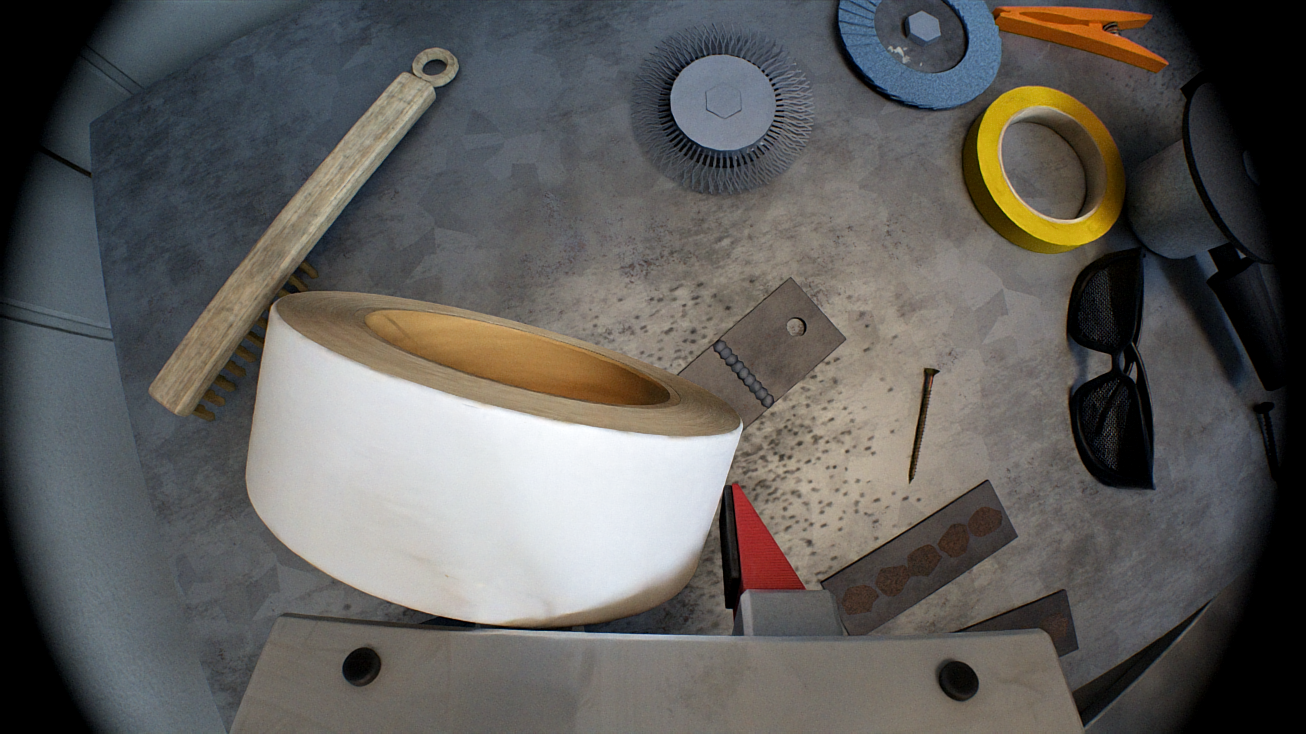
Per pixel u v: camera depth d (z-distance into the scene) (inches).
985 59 13.69
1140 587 12.68
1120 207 12.94
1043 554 12.79
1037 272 13.47
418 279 13.44
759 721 3.21
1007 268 13.48
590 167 13.72
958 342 13.29
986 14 13.80
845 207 13.62
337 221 13.59
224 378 12.63
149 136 13.88
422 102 13.33
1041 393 13.17
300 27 14.16
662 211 13.61
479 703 3.31
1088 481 12.96
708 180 13.52
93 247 15.93
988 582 12.73
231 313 11.62
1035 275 13.46
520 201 13.63
